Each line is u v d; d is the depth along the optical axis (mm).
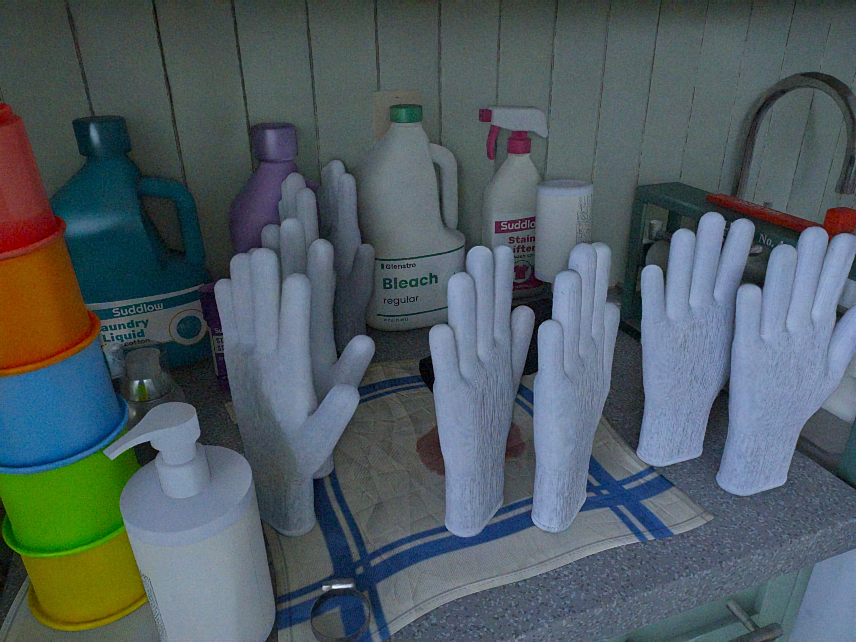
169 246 851
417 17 843
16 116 351
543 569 491
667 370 552
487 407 477
